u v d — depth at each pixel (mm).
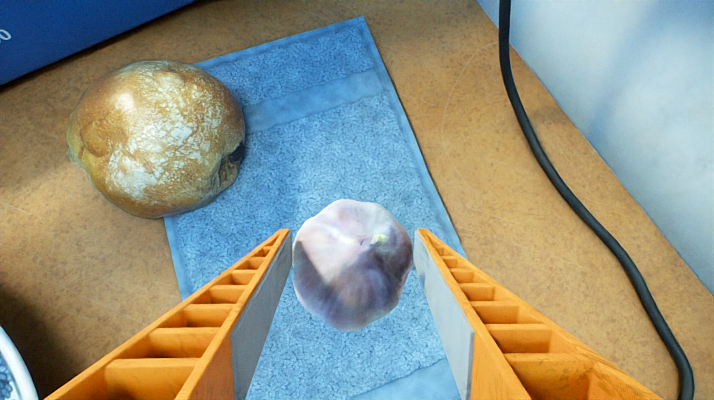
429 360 274
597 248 304
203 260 283
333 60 328
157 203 255
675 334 291
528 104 332
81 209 291
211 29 334
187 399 73
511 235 303
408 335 277
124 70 257
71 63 319
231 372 98
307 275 181
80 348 268
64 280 278
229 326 99
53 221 288
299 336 273
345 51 331
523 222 306
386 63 335
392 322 279
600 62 301
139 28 330
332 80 323
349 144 310
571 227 307
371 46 333
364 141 312
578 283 297
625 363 285
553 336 98
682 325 293
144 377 84
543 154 313
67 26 290
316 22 341
